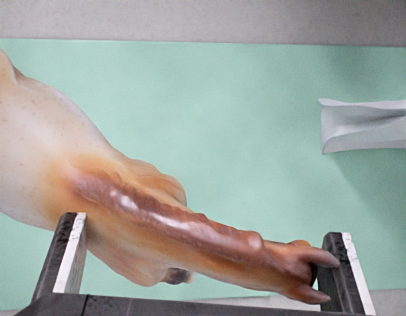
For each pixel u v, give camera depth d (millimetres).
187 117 726
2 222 685
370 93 768
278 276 252
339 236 273
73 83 703
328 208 753
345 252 263
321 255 254
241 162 736
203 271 257
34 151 277
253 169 738
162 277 305
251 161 738
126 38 718
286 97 748
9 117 275
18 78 286
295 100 750
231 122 735
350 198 759
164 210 260
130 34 719
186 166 724
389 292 767
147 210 260
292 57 751
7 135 275
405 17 783
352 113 711
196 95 728
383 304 765
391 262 766
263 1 750
